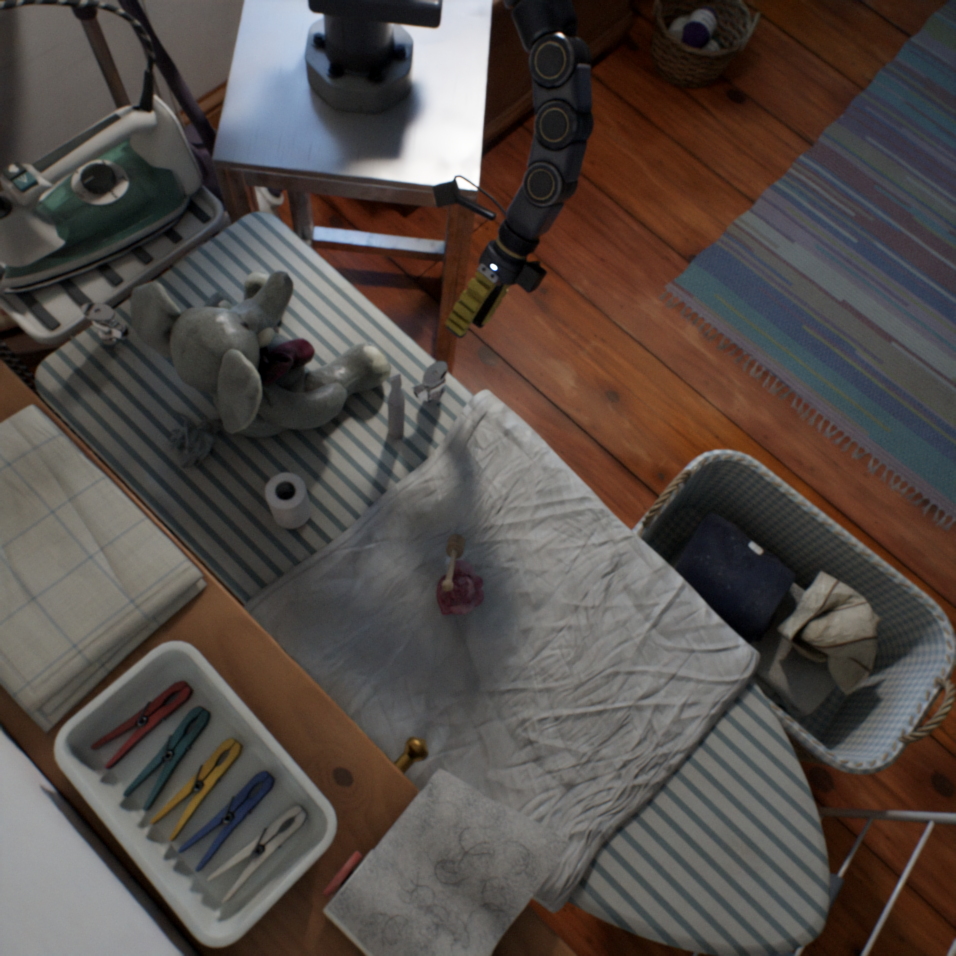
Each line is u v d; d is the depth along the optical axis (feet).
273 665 2.057
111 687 1.912
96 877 1.708
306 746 1.999
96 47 4.725
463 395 3.531
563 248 7.237
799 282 7.325
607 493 6.478
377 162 4.120
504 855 1.900
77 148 3.256
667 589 3.294
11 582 2.029
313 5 3.730
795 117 8.007
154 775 1.935
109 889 1.714
